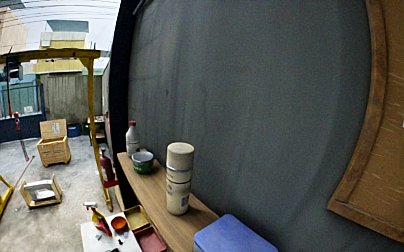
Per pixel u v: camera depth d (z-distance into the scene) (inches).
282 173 8.33
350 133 4.66
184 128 16.75
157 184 18.30
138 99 29.54
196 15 12.29
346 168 4.88
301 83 6.62
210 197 14.65
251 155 10.25
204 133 14.13
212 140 13.38
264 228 9.50
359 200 3.74
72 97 150.04
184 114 16.38
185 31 14.16
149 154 21.99
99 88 174.92
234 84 10.56
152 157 21.03
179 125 17.51
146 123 26.83
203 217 13.55
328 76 5.20
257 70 8.80
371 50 2.64
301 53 6.12
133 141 22.91
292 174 7.75
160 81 20.23
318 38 4.97
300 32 5.70
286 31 6.38
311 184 6.68
